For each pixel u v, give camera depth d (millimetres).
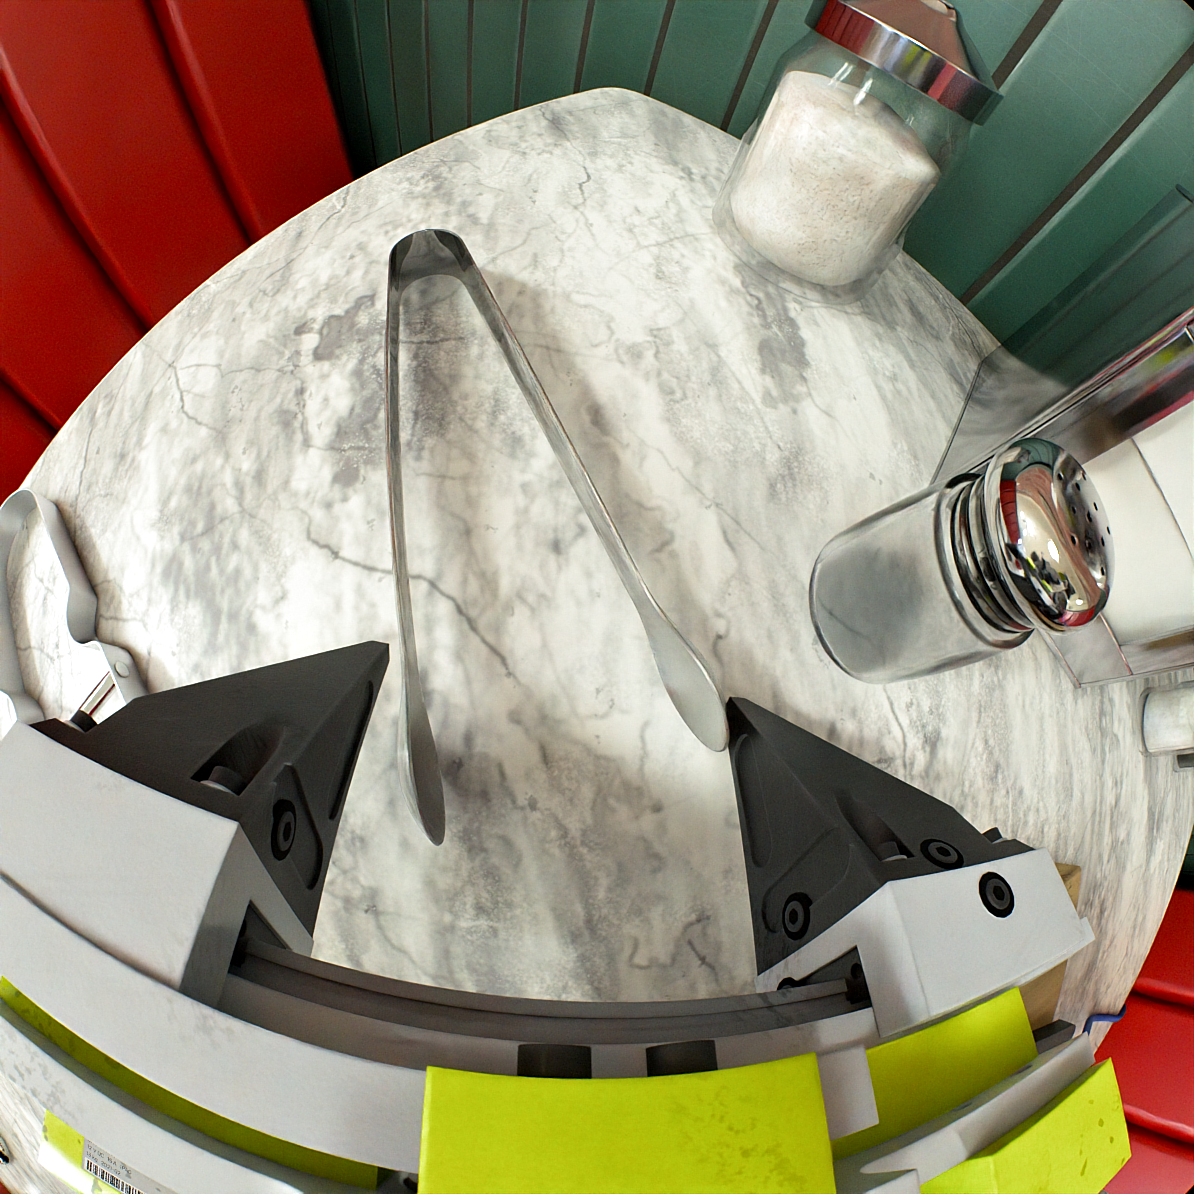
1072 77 62
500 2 202
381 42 275
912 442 163
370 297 147
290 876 56
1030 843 135
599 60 231
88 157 165
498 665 127
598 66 236
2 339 204
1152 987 205
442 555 131
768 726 102
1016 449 71
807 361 164
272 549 125
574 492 139
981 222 178
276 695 72
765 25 151
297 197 407
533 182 170
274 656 119
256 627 120
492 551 133
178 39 138
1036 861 55
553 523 137
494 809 119
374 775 116
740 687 134
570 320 153
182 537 121
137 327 361
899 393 168
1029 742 144
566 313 154
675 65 209
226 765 55
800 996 51
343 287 147
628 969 113
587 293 157
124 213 247
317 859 70
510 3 201
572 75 253
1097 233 123
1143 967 237
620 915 116
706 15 162
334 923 105
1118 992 122
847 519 150
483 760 121
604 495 140
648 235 169
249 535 124
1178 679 175
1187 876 281
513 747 123
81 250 237
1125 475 93
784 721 106
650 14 177
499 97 303
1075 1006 119
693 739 129
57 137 118
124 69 119
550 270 158
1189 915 218
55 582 109
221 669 115
